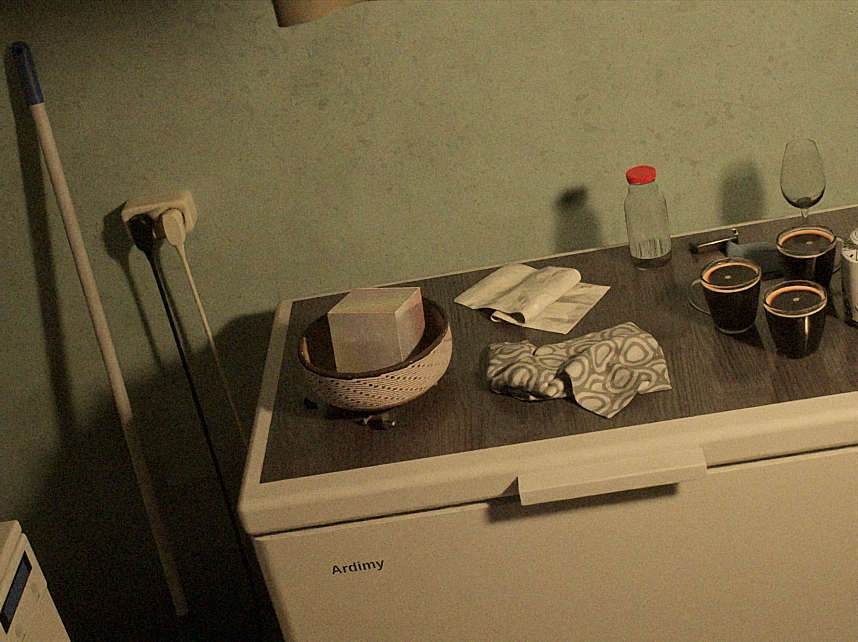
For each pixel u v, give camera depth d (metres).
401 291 2.001
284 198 2.357
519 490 1.803
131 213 2.323
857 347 1.895
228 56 2.229
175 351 2.514
